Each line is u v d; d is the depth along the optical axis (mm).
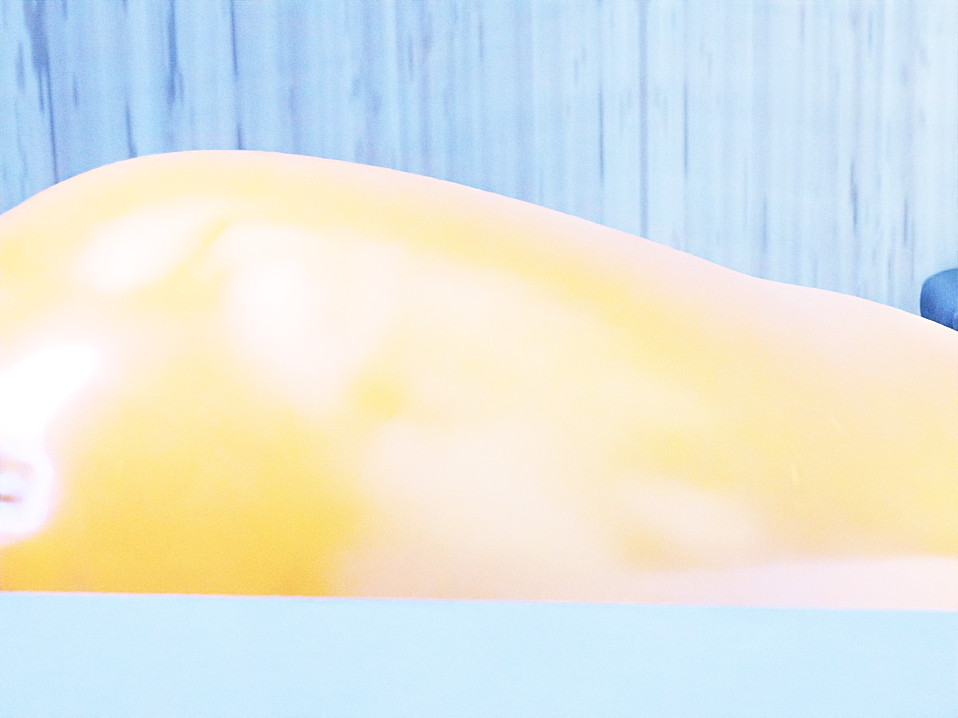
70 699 52
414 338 93
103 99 266
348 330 91
